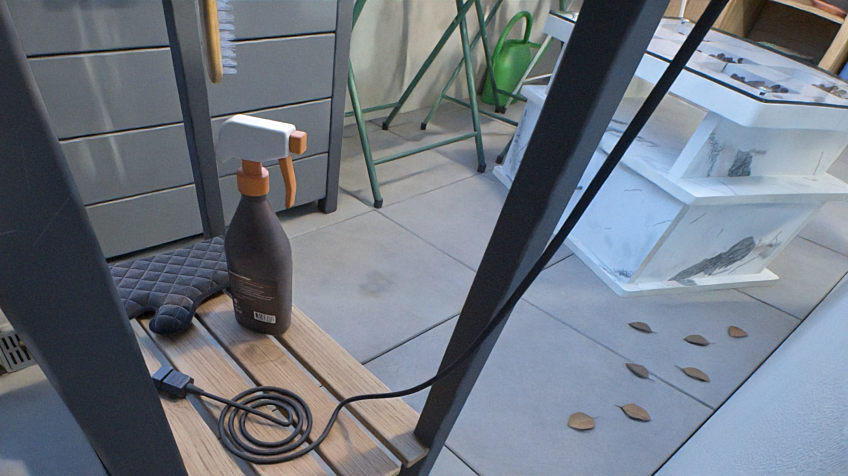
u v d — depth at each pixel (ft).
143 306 1.896
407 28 5.407
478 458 2.422
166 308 1.849
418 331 3.121
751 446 1.206
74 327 0.426
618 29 0.681
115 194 2.950
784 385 1.628
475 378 1.328
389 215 4.233
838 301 2.581
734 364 3.065
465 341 1.197
